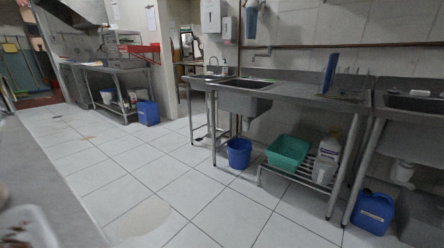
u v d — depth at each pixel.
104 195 1.514
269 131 2.000
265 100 1.515
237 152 1.735
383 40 1.231
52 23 3.646
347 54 1.370
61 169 1.847
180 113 3.464
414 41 1.151
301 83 1.593
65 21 3.761
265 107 1.558
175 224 1.261
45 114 3.415
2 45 3.959
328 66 1.066
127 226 1.247
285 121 1.848
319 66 1.509
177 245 1.126
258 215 1.330
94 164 1.925
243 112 1.492
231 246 1.119
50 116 3.313
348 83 1.406
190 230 1.219
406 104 1.155
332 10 1.346
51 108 3.763
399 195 1.347
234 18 1.790
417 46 1.150
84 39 4.087
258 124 2.061
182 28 5.856
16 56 4.175
